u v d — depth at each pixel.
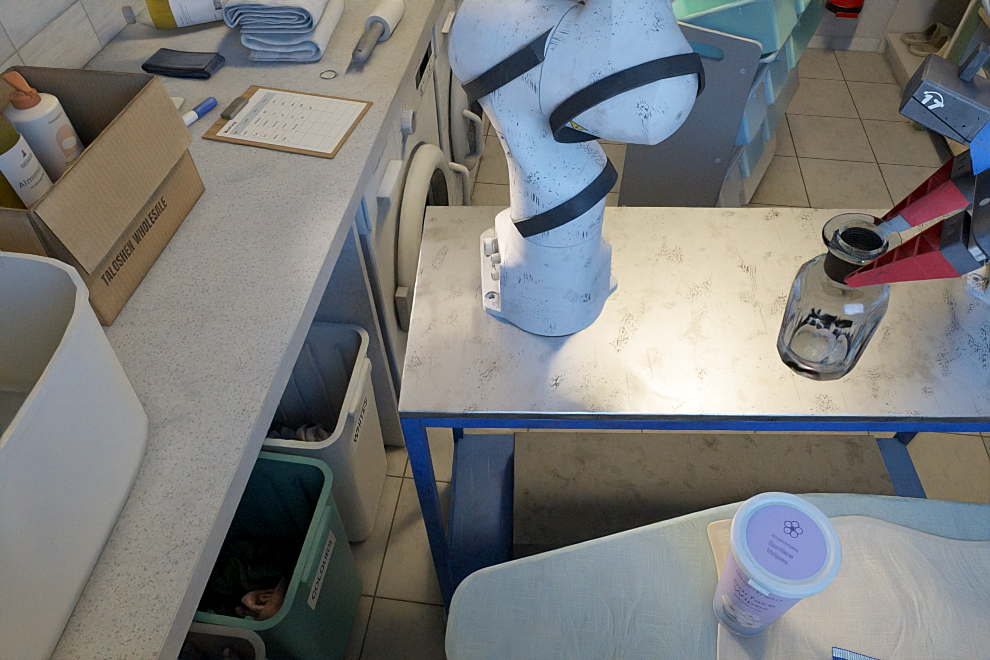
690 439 1.391
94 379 0.610
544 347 0.848
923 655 0.608
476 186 2.443
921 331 0.858
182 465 0.717
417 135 1.513
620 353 0.840
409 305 1.459
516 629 0.629
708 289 0.909
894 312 0.879
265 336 0.831
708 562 0.668
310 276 0.898
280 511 1.329
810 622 0.628
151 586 0.633
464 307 0.893
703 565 0.666
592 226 0.757
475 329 0.868
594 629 0.629
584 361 0.833
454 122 1.852
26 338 0.712
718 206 1.746
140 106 0.842
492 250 0.891
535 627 0.630
